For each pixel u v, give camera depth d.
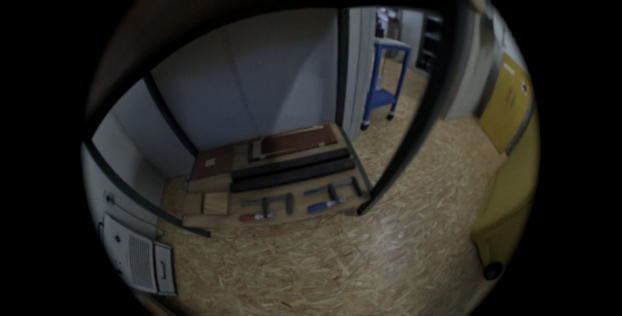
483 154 0.693
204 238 0.529
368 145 0.889
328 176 0.522
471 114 1.122
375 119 1.057
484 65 0.498
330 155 0.549
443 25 0.080
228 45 0.375
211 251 0.487
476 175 0.593
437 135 0.905
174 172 0.763
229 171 0.548
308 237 0.563
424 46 1.787
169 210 0.605
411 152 0.242
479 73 0.589
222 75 0.453
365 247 0.506
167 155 0.635
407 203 0.610
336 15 0.374
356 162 0.571
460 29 0.059
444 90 0.135
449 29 0.074
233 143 0.670
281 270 0.461
